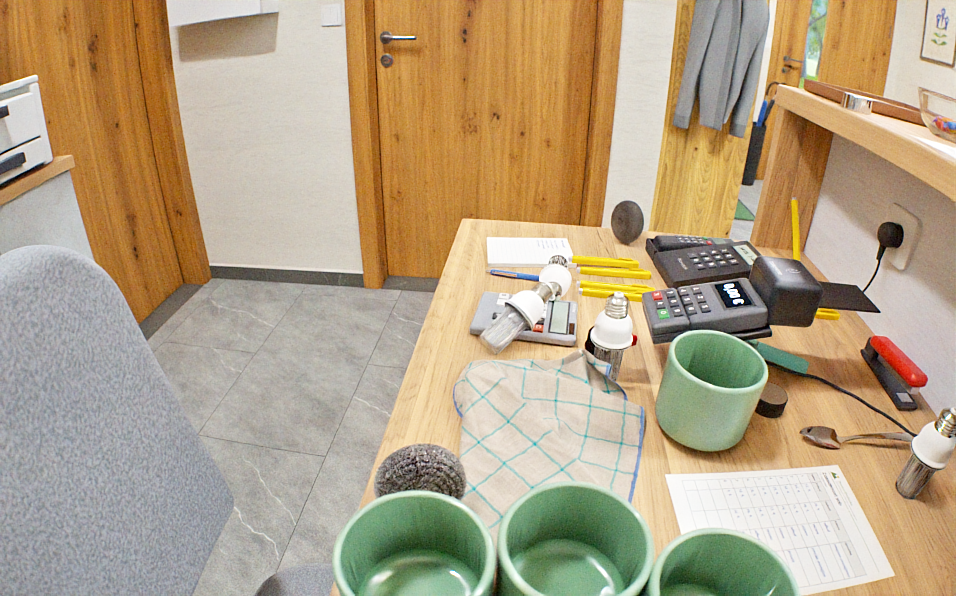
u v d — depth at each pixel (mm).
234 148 2048
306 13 1741
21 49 1178
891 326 663
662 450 517
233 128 2002
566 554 398
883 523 409
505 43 1840
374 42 1875
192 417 1569
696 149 1869
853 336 699
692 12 1613
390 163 2136
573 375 590
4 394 275
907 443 499
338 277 2308
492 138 2038
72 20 1372
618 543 366
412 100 1991
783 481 471
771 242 965
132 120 1828
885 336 627
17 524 263
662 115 1804
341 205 2138
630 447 520
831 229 856
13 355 287
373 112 1971
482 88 1939
